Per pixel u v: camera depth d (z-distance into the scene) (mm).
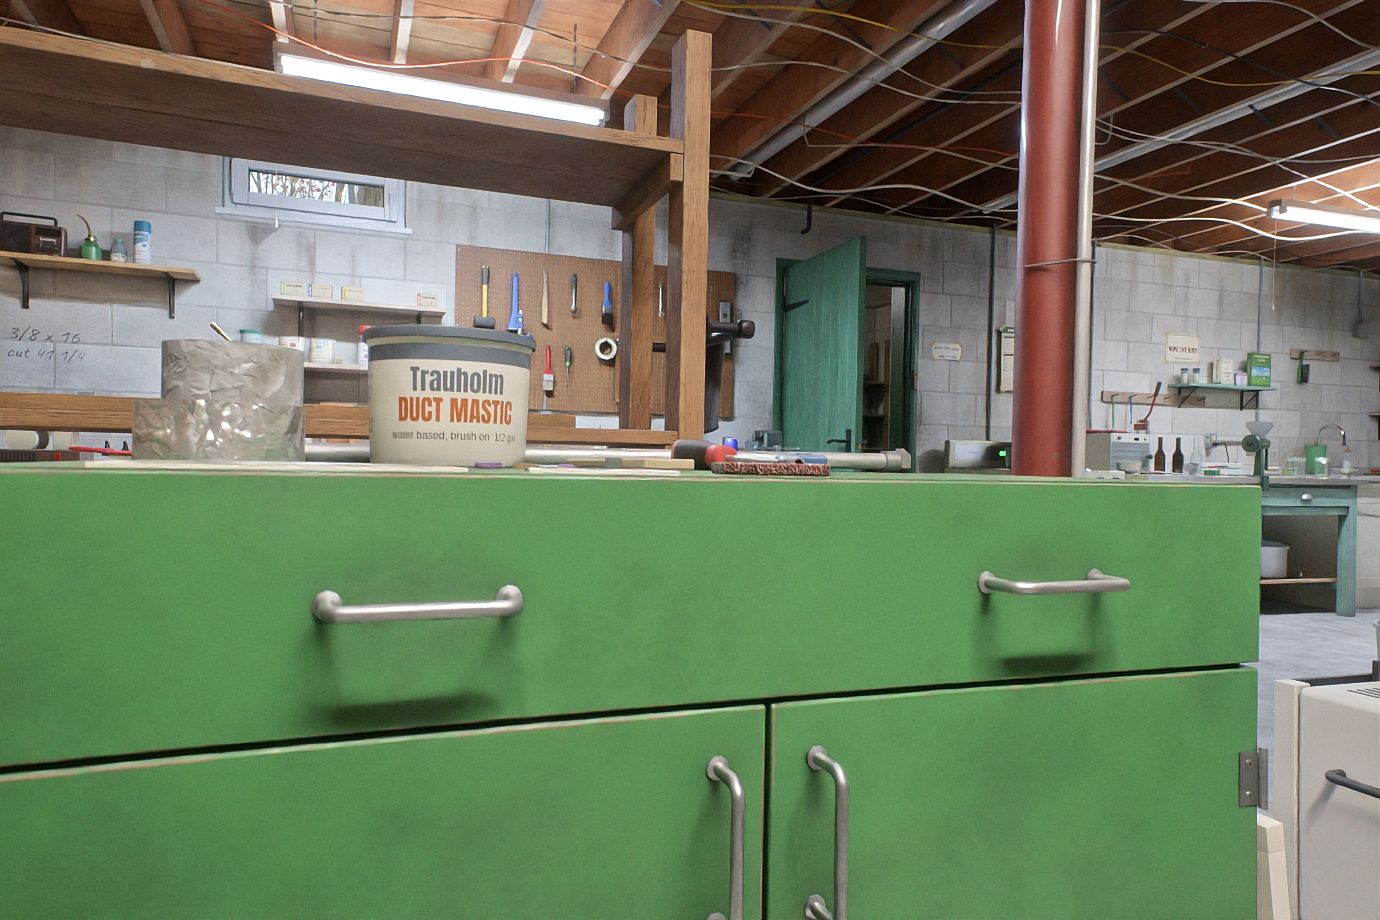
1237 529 754
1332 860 1218
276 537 498
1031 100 1326
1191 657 737
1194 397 6352
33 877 462
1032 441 1315
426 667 526
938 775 653
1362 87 3741
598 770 564
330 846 510
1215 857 747
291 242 4328
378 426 762
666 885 580
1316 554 6276
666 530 578
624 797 570
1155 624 724
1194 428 6385
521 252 4685
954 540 656
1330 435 6854
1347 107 4194
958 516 657
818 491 616
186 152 4174
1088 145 1274
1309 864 1246
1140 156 4733
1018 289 1342
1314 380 6788
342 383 4412
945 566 653
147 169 4121
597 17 3623
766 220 5205
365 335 769
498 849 542
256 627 495
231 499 490
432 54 3993
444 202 4575
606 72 3727
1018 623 677
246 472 497
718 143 4731
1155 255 6239
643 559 572
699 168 1257
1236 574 754
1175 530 730
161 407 697
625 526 568
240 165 4293
